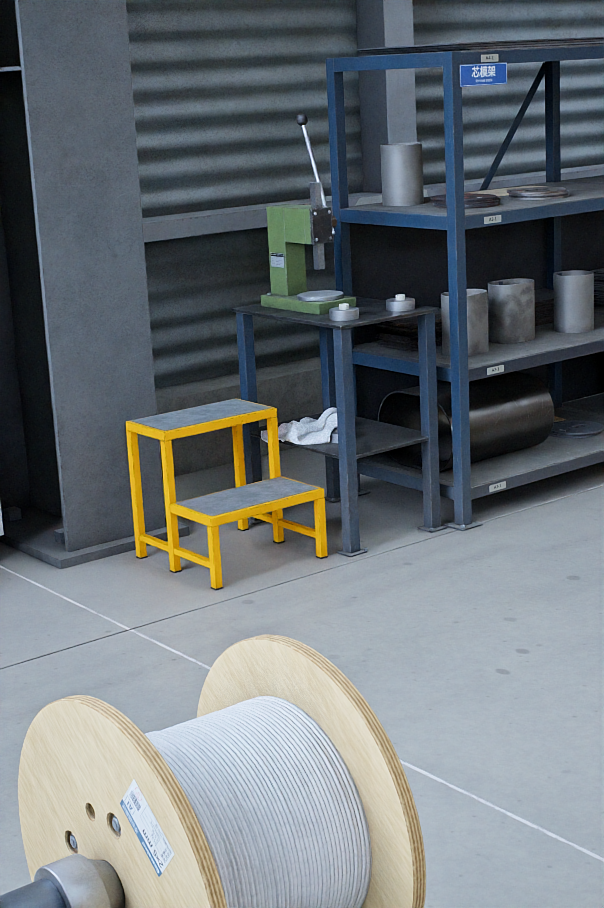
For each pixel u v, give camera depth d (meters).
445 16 6.335
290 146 5.985
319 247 4.723
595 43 4.965
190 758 1.548
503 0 6.544
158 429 4.512
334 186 5.055
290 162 5.965
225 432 5.783
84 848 1.590
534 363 4.952
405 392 5.079
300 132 5.972
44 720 1.608
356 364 5.264
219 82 5.700
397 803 1.545
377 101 6.038
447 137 4.585
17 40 4.720
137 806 1.474
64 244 4.544
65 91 4.460
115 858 1.536
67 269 4.564
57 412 4.626
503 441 5.097
